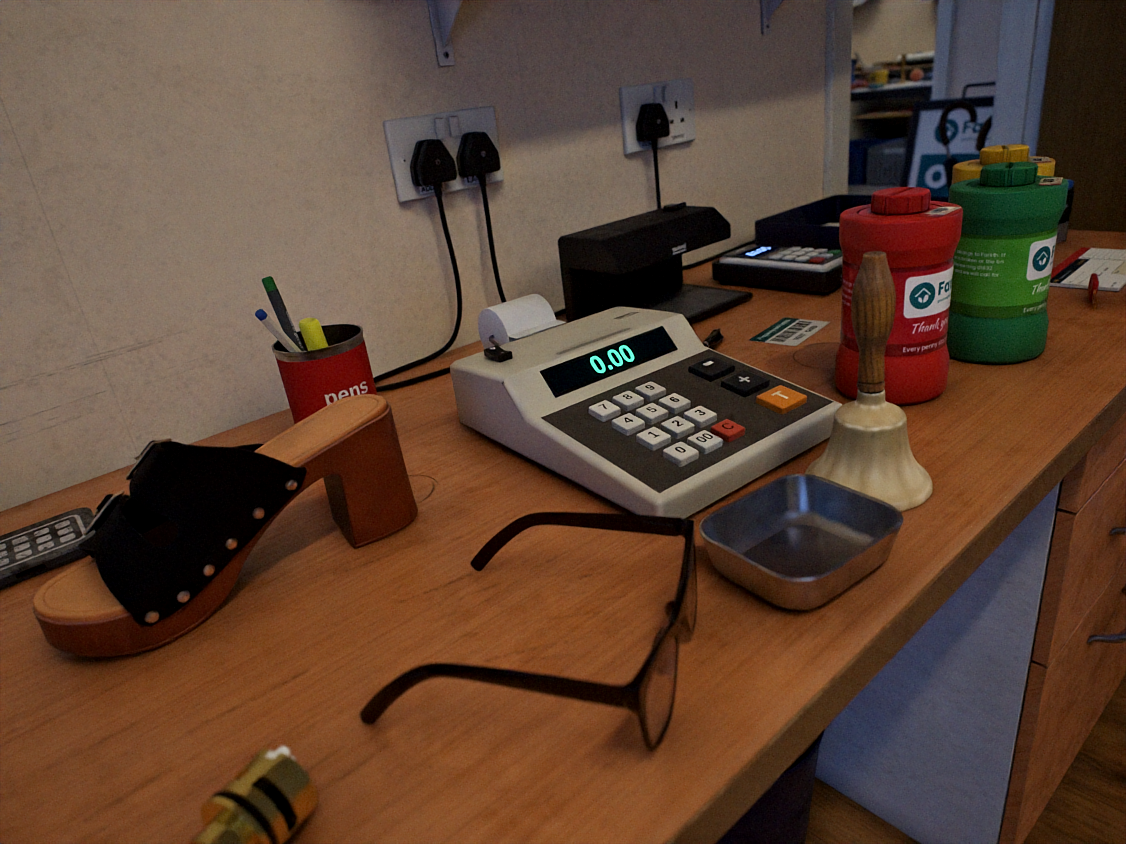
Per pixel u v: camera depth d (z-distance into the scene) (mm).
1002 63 2013
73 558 552
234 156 723
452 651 413
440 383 809
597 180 1027
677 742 339
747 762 325
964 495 492
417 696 385
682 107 1087
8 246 626
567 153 983
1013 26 1965
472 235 919
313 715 381
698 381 620
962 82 3037
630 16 998
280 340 615
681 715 353
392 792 332
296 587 488
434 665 336
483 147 864
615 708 362
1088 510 794
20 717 406
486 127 885
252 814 293
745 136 1208
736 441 538
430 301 902
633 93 1020
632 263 834
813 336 803
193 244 718
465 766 341
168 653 441
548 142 959
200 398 756
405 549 514
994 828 978
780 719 343
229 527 465
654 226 875
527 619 431
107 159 657
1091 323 741
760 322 867
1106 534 882
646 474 507
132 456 727
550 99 946
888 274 454
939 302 592
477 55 866
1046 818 1098
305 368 630
